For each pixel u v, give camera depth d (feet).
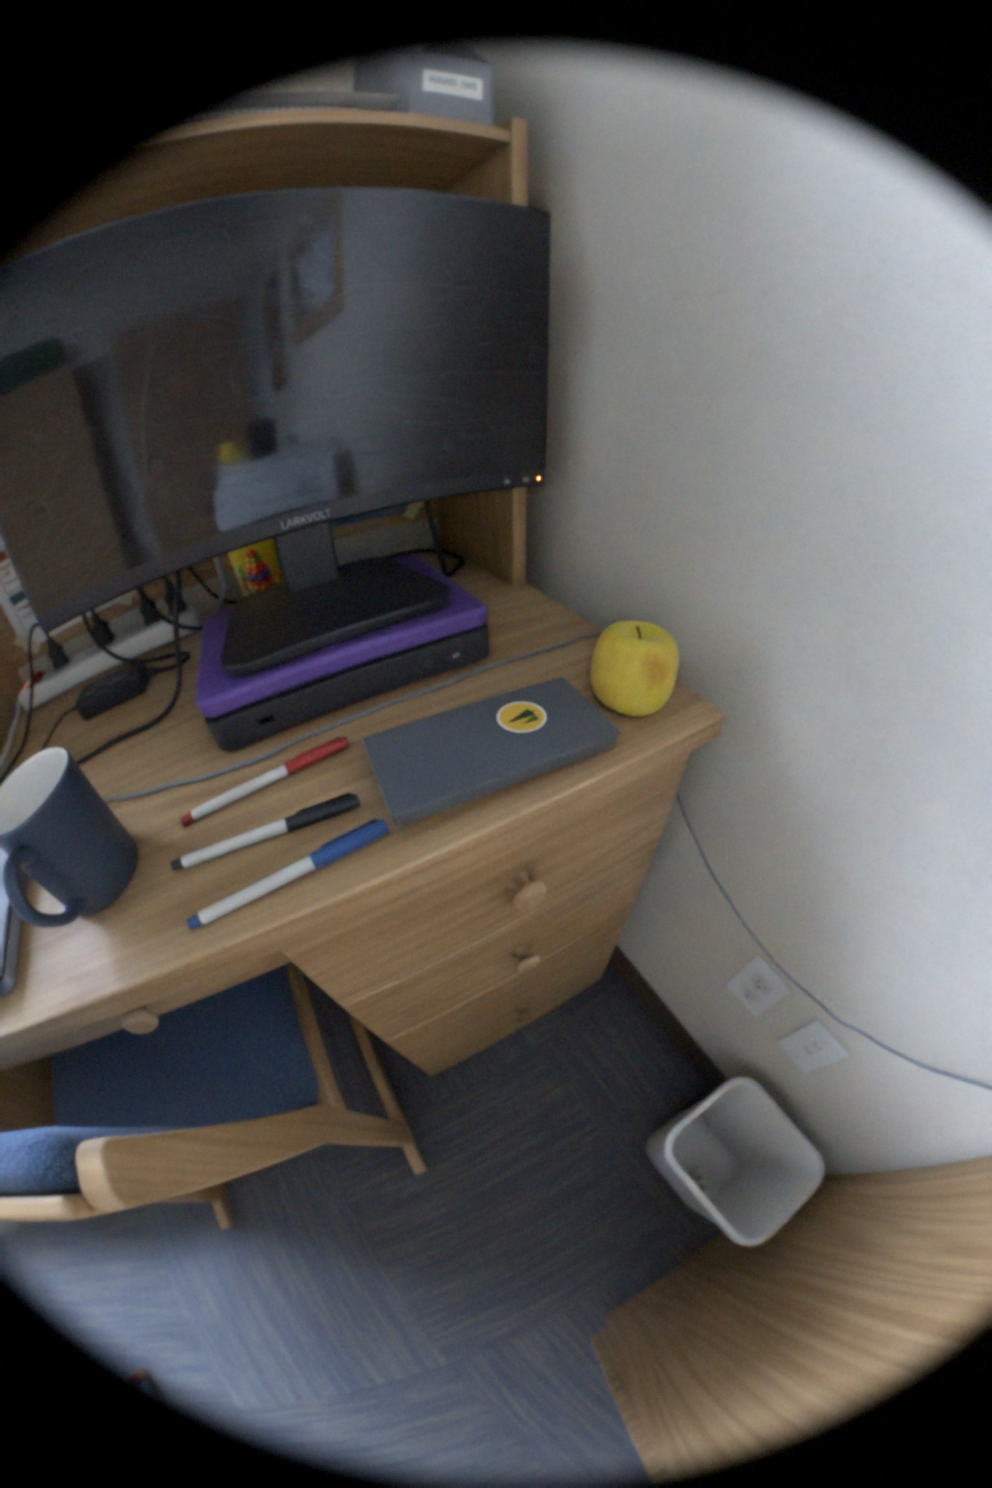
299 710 1.171
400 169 0.687
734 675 1.363
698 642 1.444
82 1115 0.980
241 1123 0.749
